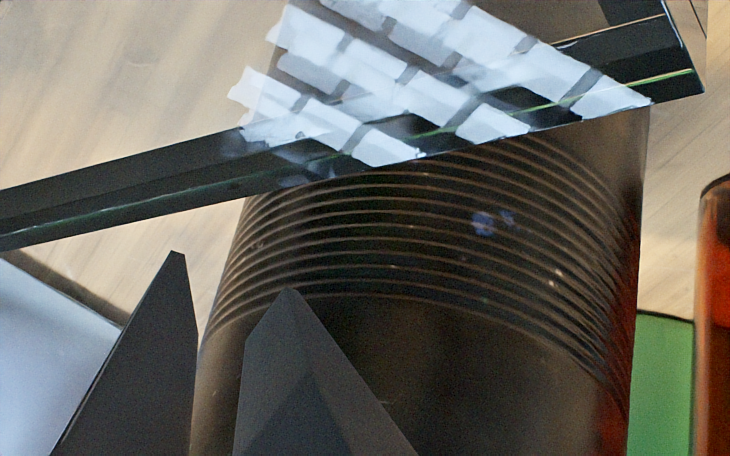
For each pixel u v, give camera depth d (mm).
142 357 117
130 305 518
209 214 464
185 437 109
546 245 283
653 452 425
